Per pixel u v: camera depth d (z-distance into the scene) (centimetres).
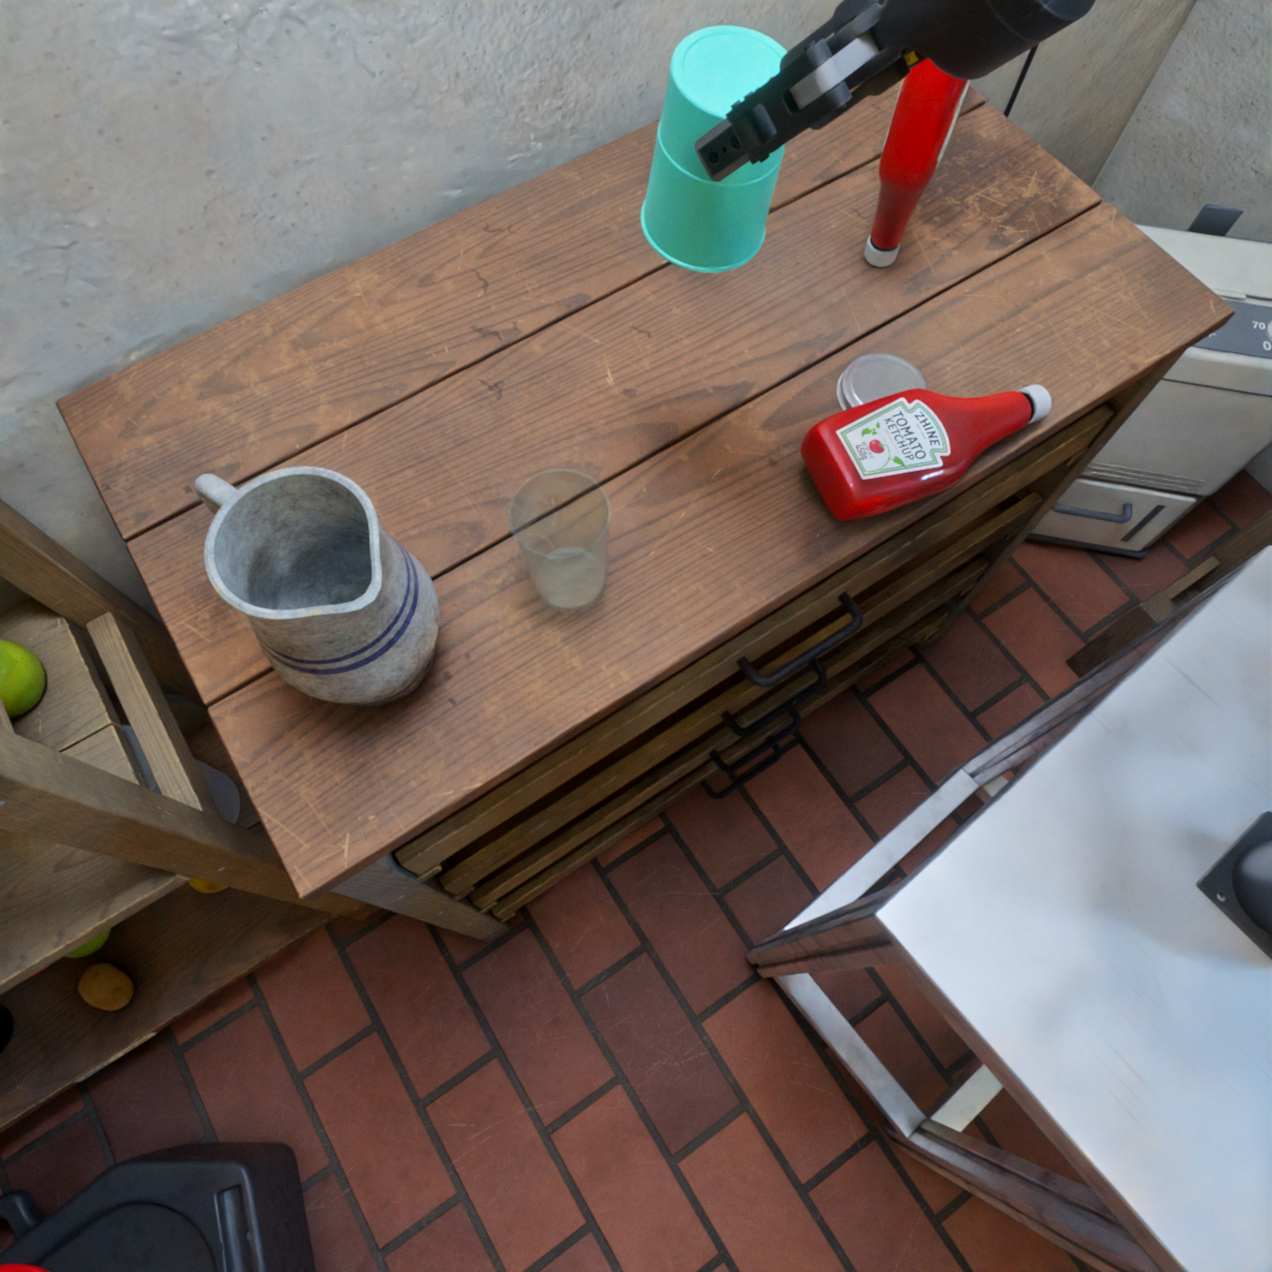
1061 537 154.4
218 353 75.5
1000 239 80.6
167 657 105.2
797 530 68.8
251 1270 103.3
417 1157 121.5
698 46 43.9
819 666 98.6
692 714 94.0
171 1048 126.8
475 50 73.0
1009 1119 123.3
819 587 81.0
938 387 74.1
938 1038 127.3
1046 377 74.5
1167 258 79.6
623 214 81.7
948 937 58.5
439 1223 118.5
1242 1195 52.8
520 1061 126.1
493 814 74.7
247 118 66.9
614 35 79.4
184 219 70.3
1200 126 139.7
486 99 77.1
